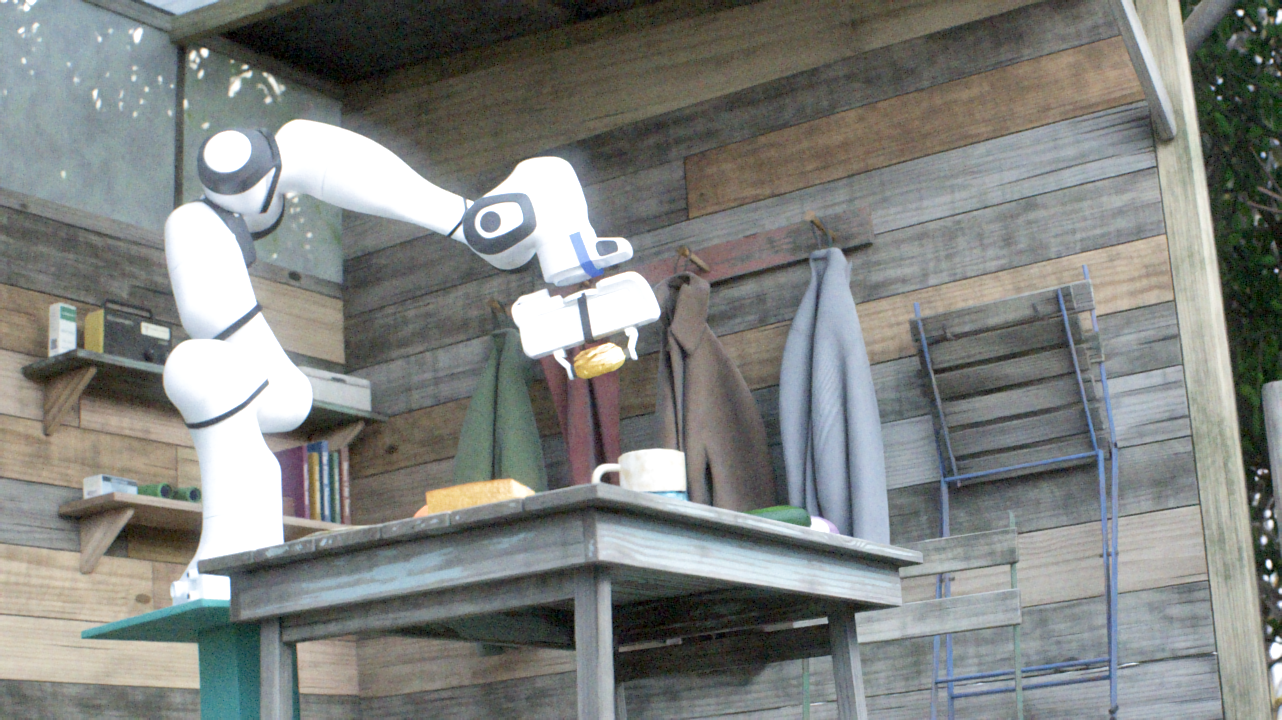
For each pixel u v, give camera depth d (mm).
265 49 4668
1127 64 3794
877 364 4000
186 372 2415
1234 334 5347
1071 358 3683
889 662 3909
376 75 4926
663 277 4260
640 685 4198
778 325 4125
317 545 2086
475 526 2020
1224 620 3580
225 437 2458
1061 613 3739
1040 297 3681
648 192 4333
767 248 4134
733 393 4019
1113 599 3550
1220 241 5007
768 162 4184
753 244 4153
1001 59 3934
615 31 4457
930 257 3965
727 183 4231
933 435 3917
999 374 3754
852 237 4034
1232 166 4834
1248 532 3635
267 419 2547
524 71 4563
